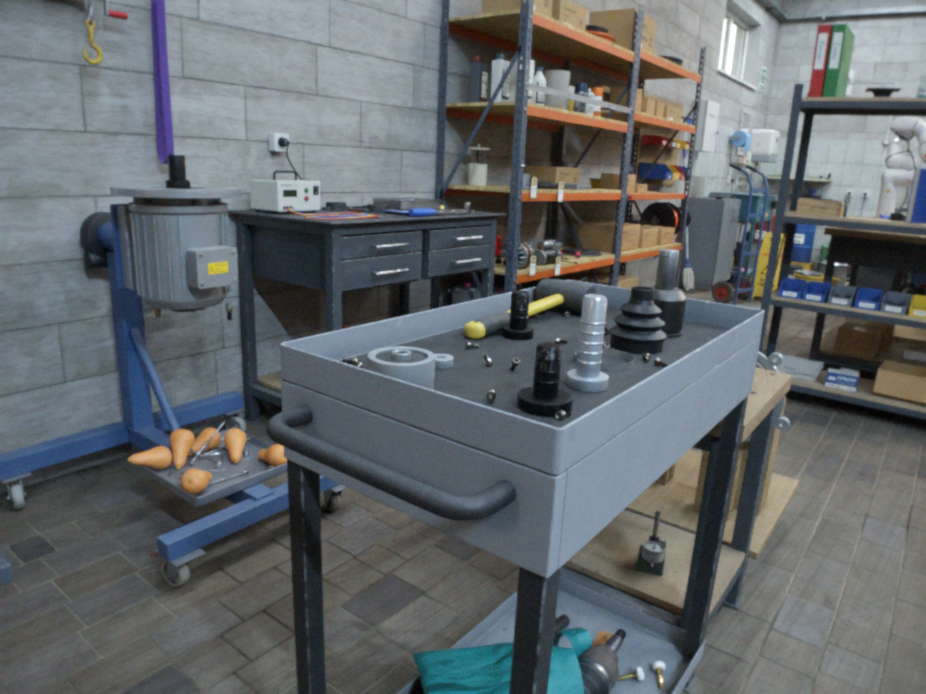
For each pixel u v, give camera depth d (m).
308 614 0.849
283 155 2.610
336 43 2.702
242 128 2.439
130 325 2.048
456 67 3.332
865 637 1.534
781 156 8.227
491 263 2.921
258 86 2.455
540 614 0.602
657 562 1.438
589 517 0.637
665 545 1.487
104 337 2.181
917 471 2.471
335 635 1.484
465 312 1.047
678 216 5.433
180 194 1.604
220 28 2.285
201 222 1.698
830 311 2.979
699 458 2.207
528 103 3.007
